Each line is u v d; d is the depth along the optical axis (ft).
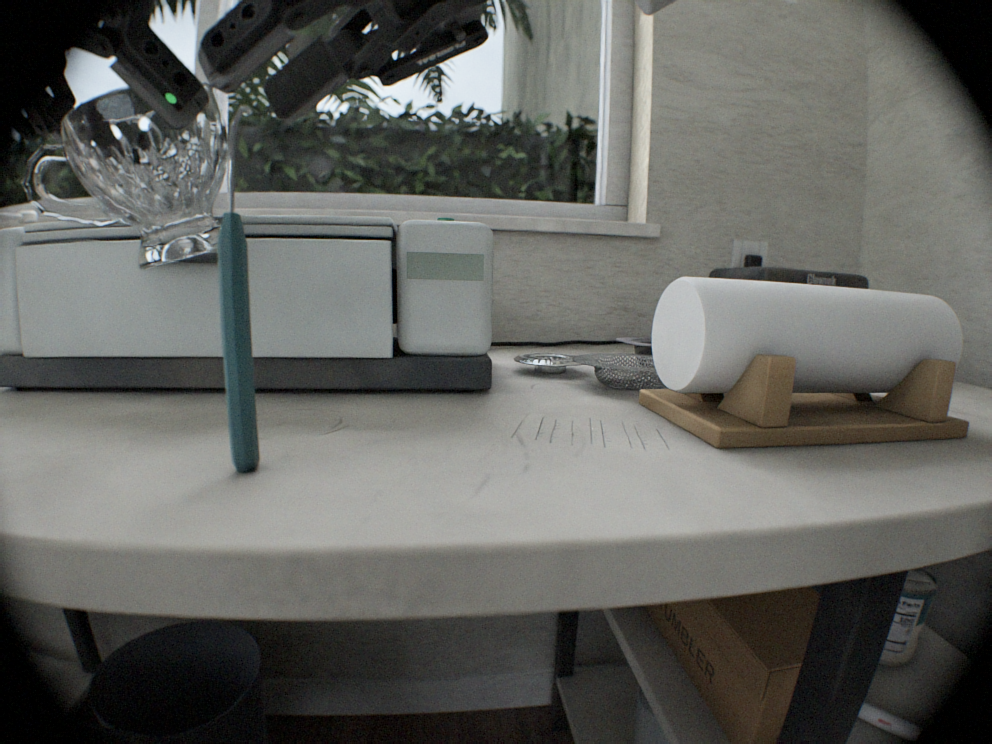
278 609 0.491
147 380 1.137
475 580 0.511
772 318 0.886
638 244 2.606
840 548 0.567
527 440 0.873
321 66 0.650
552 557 0.517
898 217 2.478
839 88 2.566
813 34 2.486
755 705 1.191
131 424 0.882
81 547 0.454
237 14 0.500
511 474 0.707
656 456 0.804
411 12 0.598
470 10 0.682
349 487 0.643
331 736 2.755
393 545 0.501
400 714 2.963
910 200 2.385
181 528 0.506
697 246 2.647
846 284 2.070
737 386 0.923
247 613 0.488
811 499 0.632
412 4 0.583
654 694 1.491
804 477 0.714
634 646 1.725
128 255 1.053
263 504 0.580
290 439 0.838
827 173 2.657
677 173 2.556
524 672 3.026
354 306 1.142
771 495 0.647
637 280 2.643
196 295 1.091
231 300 0.625
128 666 2.136
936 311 0.958
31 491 0.555
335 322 1.144
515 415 1.049
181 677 2.366
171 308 1.089
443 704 2.982
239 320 0.635
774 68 2.503
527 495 0.635
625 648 1.747
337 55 0.647
